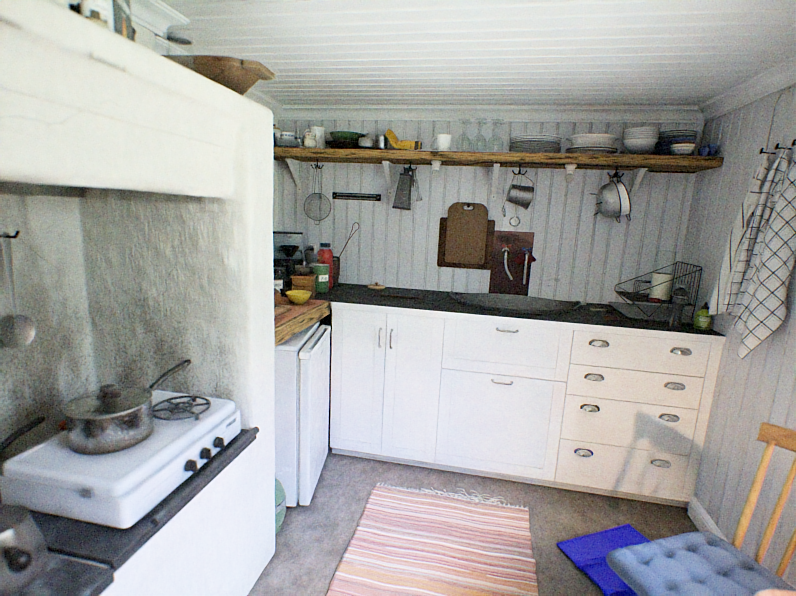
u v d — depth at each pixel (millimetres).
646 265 2576
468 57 1786
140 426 1187
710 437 2068
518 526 2030
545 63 1811
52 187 1432
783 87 1740
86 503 1039
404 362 2351
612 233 2580
